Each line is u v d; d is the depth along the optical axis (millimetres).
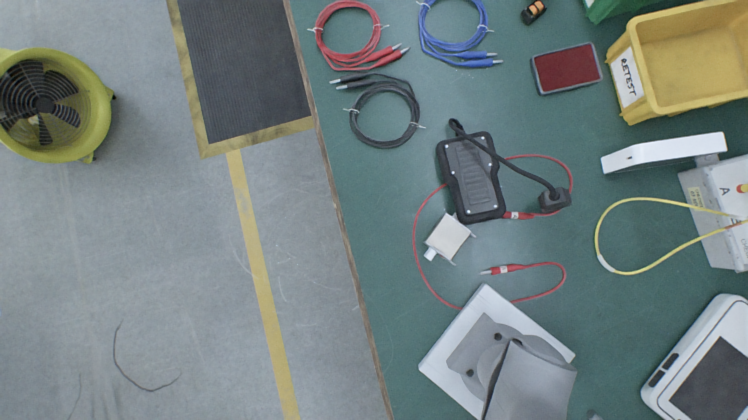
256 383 1205
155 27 1342
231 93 1296
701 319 428
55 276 1282
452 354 433
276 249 1240
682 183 449
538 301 452
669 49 468
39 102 1064
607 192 459
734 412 404
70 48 1357
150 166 1296
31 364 1260
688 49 466
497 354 386
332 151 486
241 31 1314
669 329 440
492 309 441
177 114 1307
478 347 412
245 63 1302
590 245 454
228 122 1287
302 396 1191
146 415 1219
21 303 1281
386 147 475
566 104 472
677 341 438
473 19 490
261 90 1289
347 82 485
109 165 1306
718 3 409
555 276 454
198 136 1290
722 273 442
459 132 443
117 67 1338
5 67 922
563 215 459
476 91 481
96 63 1345
